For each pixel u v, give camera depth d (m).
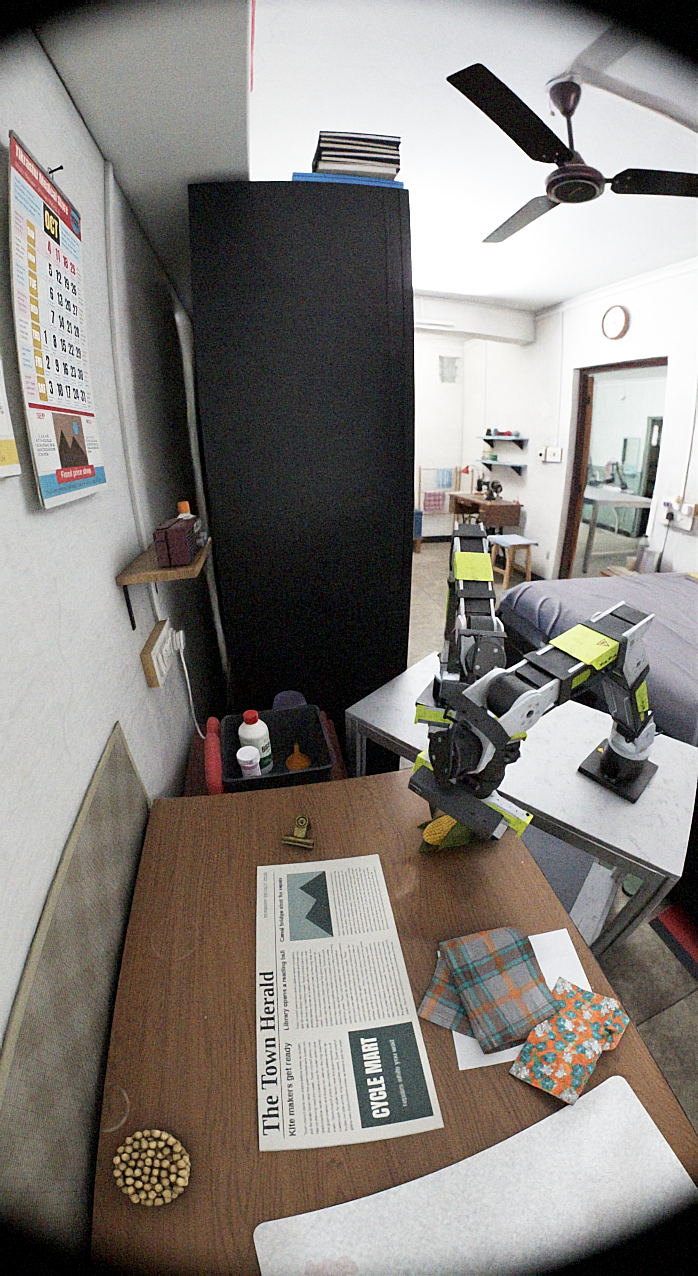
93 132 0.407
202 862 0.588
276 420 0.886
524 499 3.895
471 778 0.509
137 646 0.804
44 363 0.401
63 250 0.397
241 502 0.956
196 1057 0.330
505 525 3.924
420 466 4.936
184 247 0.930
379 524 1.034
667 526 2.274
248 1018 0.377
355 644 1.174
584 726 0.917
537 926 0.459
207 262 0.703
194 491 1.661
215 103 0.399
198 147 0.511
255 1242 0.160
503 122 0.627
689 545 2.123
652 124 0.682
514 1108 0.263
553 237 1.687
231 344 0.795
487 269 2.268
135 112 0.385
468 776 0.512
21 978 0.266
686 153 0.756
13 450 0.359
